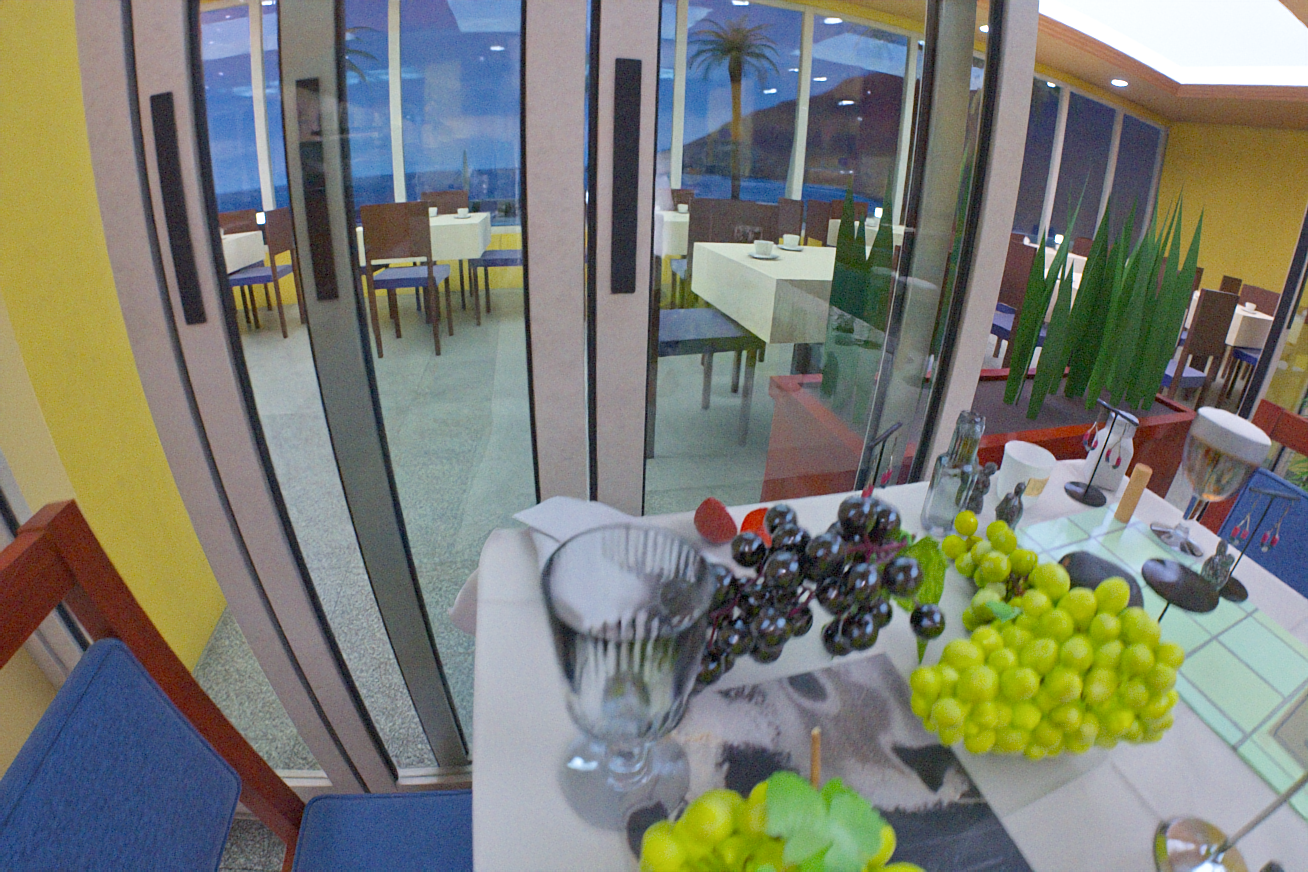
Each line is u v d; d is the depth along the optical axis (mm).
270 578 581
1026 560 400
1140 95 4869
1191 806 227
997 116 521
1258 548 566
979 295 617
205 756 350
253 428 511
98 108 333
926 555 363
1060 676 233
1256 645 329
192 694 365
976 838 240
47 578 252
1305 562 495
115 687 279
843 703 338
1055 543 489
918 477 739
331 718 704
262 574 576
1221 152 4884
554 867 239
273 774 441
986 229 579
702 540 505
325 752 738
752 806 189
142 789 267
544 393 557
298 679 659
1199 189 5318
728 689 352
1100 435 589
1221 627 356
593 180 480
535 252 494
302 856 414
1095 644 264
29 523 258
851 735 314
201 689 379
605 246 506
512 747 303
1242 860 182
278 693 664
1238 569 425
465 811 488
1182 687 308
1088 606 266
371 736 749
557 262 503
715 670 310
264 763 433
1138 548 473
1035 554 428
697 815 174
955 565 442
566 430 580
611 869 240
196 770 331
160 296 424
